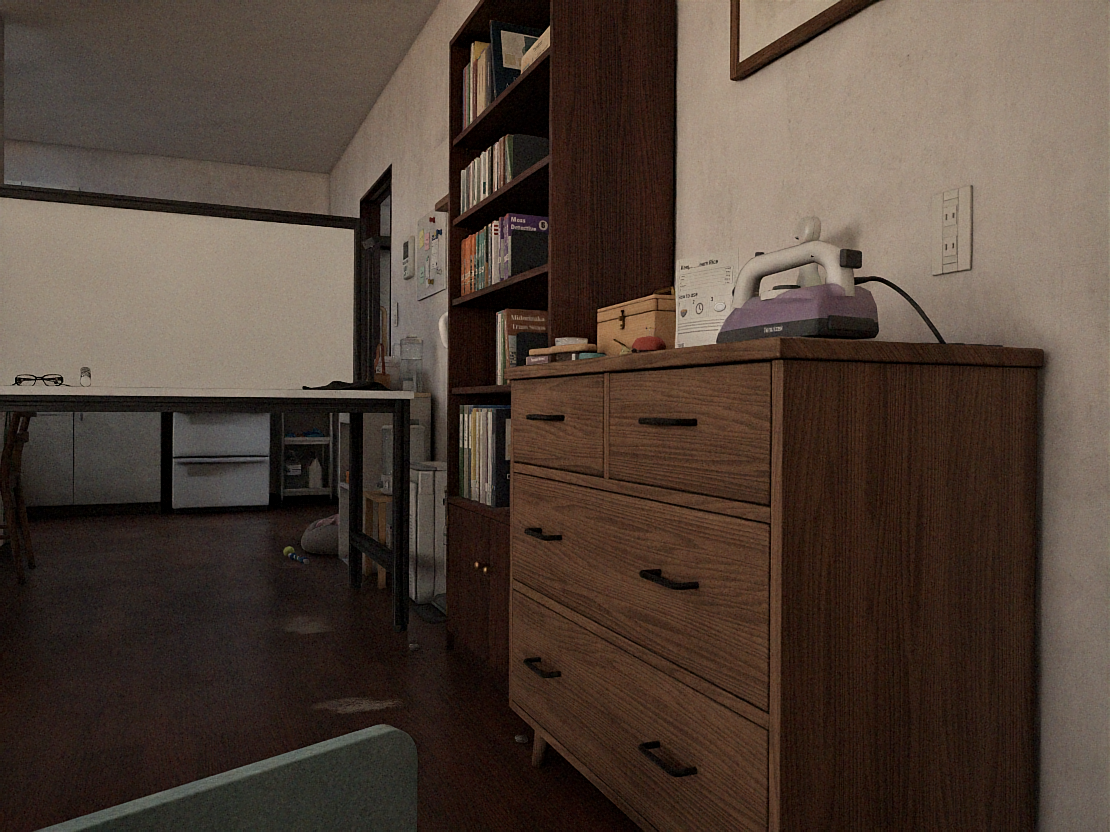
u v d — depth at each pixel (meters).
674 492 1.190
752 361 1.041
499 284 2.205
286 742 1.877
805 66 1.587
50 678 2.305
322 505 6.333
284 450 6.643
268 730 1.946
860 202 1.457
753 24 1.703
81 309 3.107
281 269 3.388
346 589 3.443
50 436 5.485
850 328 1.070
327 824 1.072
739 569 1.049
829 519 1.004
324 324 3.457
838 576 1.010
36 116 5.452
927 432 1.062
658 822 1.225
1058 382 1.126
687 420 1.131
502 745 1.868
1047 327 1.141
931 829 1.070
